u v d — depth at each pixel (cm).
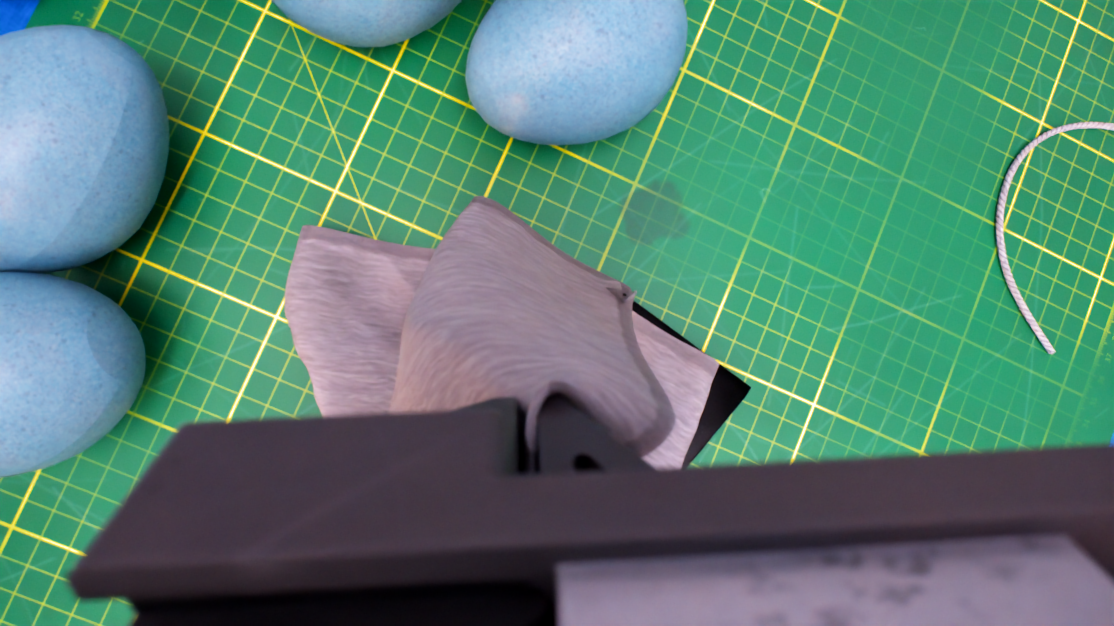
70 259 16.9
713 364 20.6
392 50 21.3
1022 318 23.8
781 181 22.8
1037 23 24.4
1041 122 24.2
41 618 19.4
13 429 14.8
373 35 18.4
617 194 22.1
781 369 22.6
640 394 11.3
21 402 14.7
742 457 22.3
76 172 15.4
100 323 16.3
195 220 20.4
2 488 19.4
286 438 5.2
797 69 23.1
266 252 20.6
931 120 23.7
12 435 14.9
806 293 22.8
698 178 22.5
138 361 17.4
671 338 21.0
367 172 21.1
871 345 23.0
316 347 18.7
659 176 22.3
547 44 16.3
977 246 23.7
